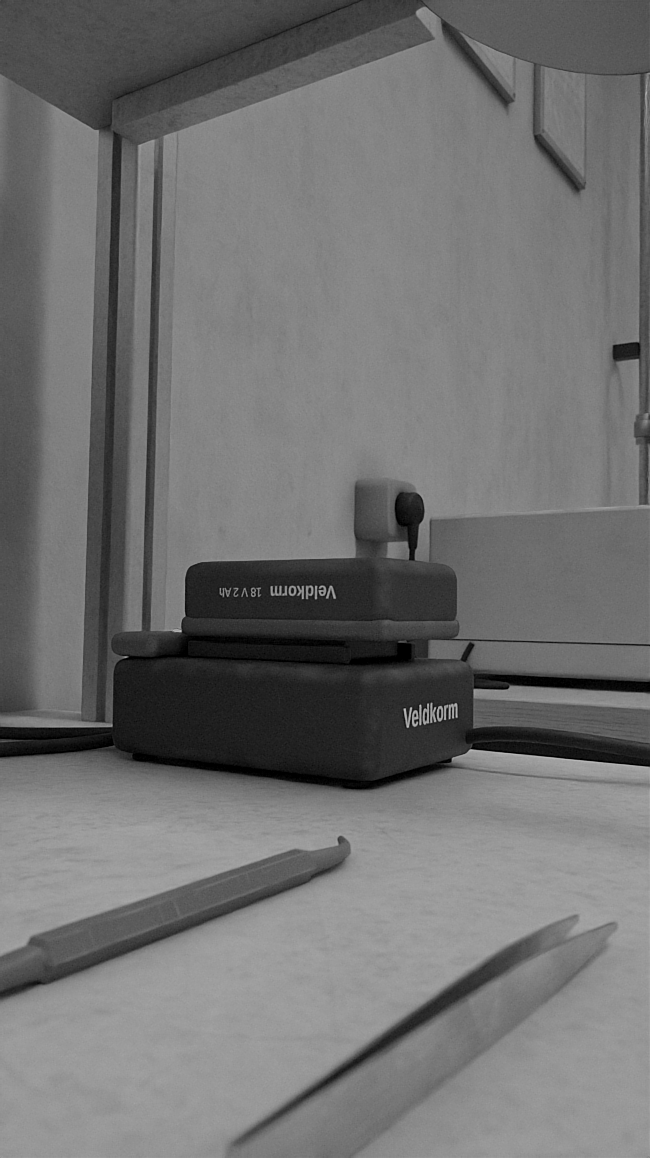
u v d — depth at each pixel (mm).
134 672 455
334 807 353
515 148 1527
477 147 1402
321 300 1045
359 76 1120
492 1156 124
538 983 171
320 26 527
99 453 641
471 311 1378
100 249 651
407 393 1210
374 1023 164
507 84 1469
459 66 1353
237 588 441
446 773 438
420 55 1252
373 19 508
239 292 923
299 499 1004
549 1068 148
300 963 191
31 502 710
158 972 185
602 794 391
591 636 1039
